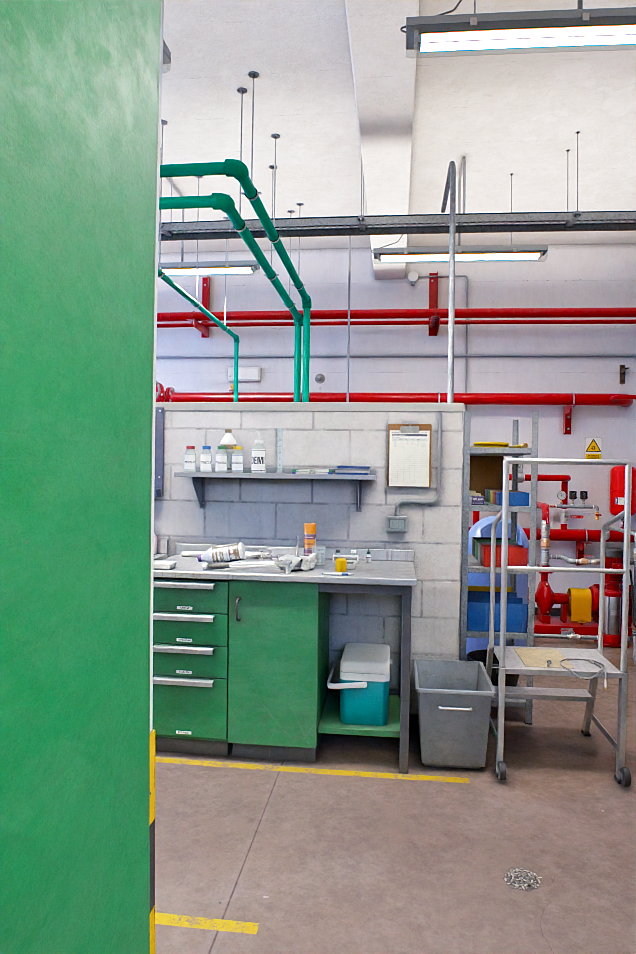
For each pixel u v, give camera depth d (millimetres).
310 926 1970
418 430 3507
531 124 4150
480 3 3058
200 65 3587
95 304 590
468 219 4333
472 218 4331
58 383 531
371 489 3577
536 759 3165
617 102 3865
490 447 3635
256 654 3081
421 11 3125
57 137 520
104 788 619
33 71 483
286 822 2570
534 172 4829
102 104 592
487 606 3666
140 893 704
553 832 2510
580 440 6362
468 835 2489
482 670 3323
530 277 6406
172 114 4103
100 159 592
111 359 624
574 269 6357
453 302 3581
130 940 678
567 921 1995
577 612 5667
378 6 2650
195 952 1849
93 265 585
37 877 506
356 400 6420
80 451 569
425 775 2990
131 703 679
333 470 3519
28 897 493
